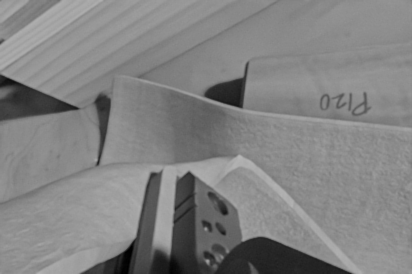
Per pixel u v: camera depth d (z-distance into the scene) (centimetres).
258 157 16.9
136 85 23.2
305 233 11.9
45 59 22.9
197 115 19.1
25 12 24.4
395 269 14.7
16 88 35.2
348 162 14.9
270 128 15.9
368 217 15.4
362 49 16.6
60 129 30.0
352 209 15.7
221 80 23.3
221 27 23.9
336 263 12.0
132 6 20.5
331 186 15.7
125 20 21.3
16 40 23.1
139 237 6.8
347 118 15.9
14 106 34.5
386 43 18.7
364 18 19.7
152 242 6.2
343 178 15.3
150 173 9.2
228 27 24.0
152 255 5.9
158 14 21.5
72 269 5.4
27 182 30.2
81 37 21.8
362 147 14.4
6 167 32.3
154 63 25.9
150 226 6.7
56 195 7.6
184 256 5.8
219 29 24.0
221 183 11.8
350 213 15.8
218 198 7.9
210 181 10.4
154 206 7.2
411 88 15.0
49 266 5.0
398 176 14.1
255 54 22.5
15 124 33.5
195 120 19.3
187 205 7.0
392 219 14.9
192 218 6.5
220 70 23.5
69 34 21.4
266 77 18.5
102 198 7.5
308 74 17.4
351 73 16.4
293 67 17.9
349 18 20.1
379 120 15.2
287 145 15.9
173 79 25.3
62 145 29.3
